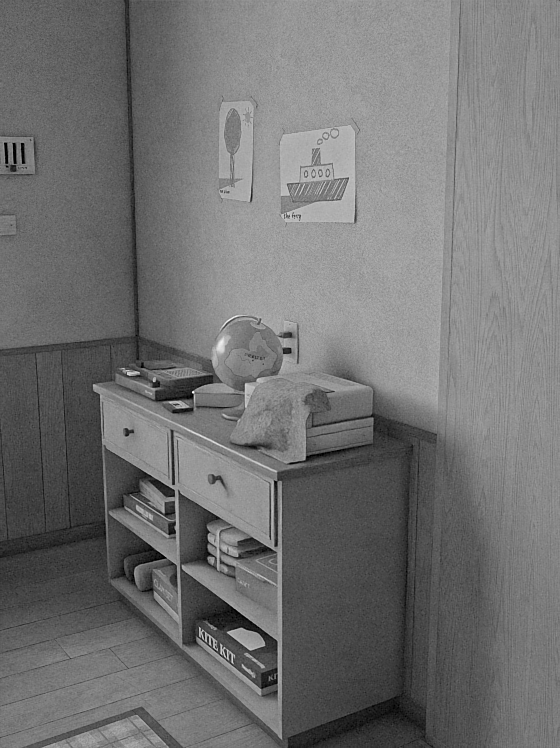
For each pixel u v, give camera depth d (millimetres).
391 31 2329
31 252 3555
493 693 2234
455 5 2080
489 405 2138
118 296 3781
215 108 3111
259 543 2697
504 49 1977
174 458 2733
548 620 2058
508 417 2092
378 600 2481
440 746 2426
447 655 2363
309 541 2317
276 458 2311
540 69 1903
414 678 2545
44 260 3588
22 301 3570
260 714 2469
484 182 2071
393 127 2366
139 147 3642
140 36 3525
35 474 3717
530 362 2018
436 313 2310
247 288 3068
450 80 2121
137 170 3681
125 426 2998
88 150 3606
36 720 2577
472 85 2067
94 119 3597
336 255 2633
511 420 2085
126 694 2711
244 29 2904
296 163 2745
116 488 3255
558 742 2072
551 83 1883
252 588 2535
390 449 2398
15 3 3361
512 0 1943
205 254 3285
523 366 2036
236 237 3090
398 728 2541
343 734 2514
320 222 2680
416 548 2475
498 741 2238
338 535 2365
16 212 3497
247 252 3042
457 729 2362
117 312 3791
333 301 2671
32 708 2636
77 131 3569
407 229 2366
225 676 2652
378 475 2403
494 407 2125
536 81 1915
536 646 2097
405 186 2353
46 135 3507
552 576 2033
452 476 2272
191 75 3224
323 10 2554
